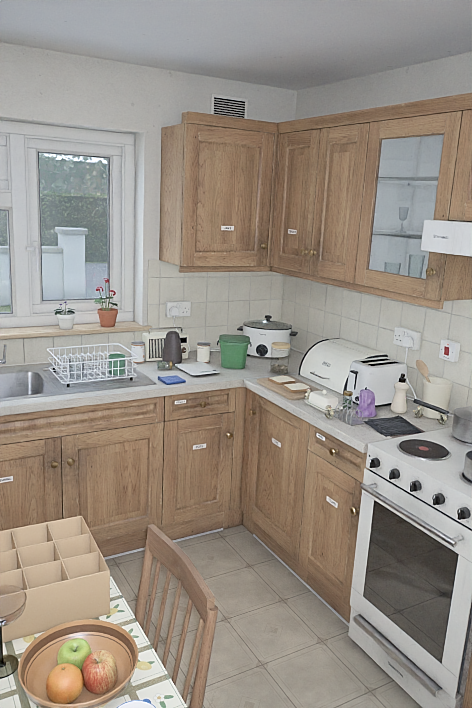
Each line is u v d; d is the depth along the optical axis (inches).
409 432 96.29
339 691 90.34
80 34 100.35
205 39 99.46
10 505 105.27
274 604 109.21
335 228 112.53
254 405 121.71
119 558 120.67
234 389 122.73
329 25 88.29
